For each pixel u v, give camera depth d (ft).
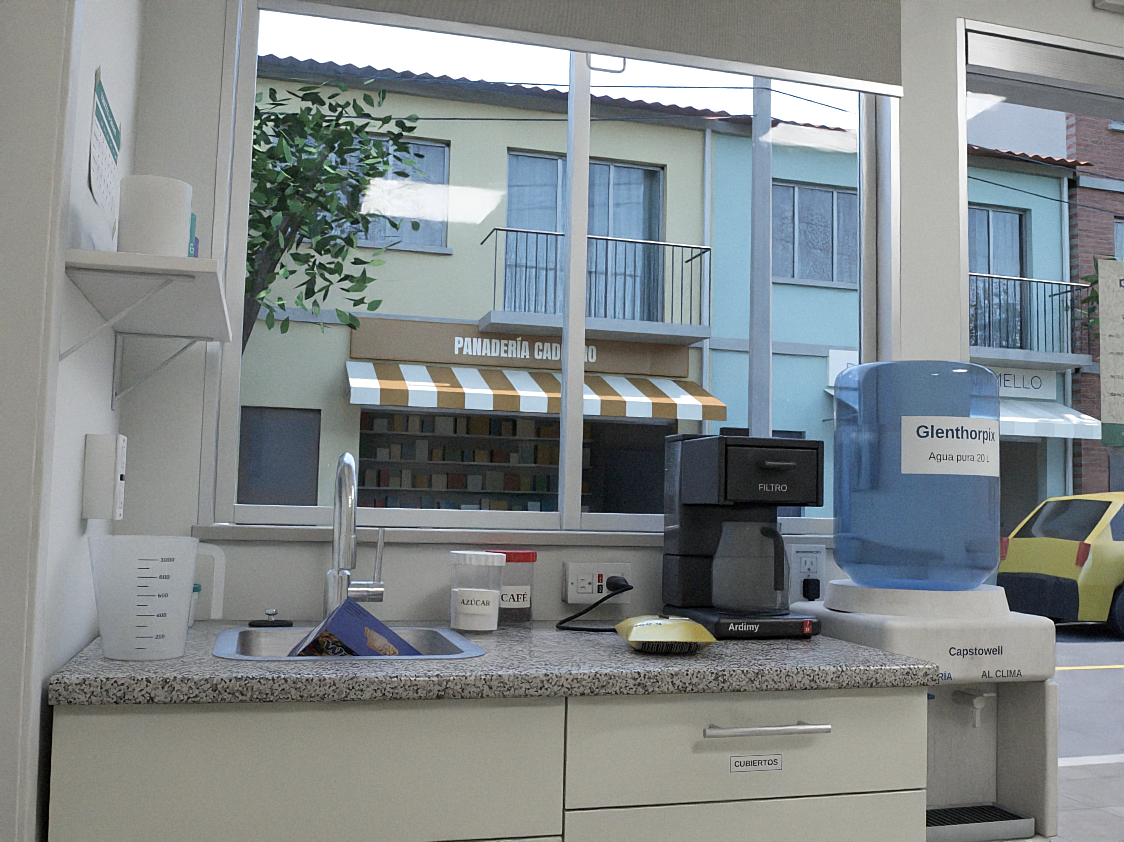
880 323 7.151
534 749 4.302
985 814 5.597
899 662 4.745
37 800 3.883
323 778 4.078
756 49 6.733
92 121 4.421
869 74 6.940
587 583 6.207
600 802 4.359
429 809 4.176
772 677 4.507
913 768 4.747
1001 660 5.452
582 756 4.352
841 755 4.658
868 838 4.666
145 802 3.904
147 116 5.875
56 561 4.110
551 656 4.714
